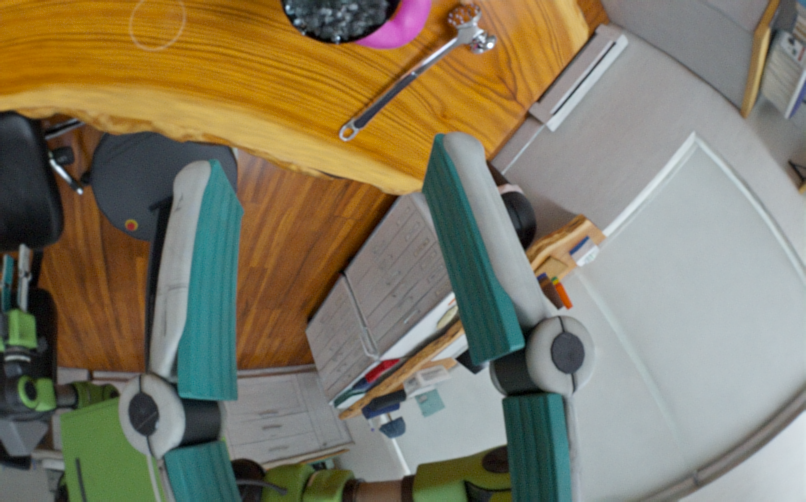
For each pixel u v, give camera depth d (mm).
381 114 395
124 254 1097
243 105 302
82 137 643
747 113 660
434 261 1362
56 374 394
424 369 1728
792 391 488
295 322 2233
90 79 171
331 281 2022
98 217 893
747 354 734
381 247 1633
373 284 1655
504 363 70
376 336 1602
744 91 595
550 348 57
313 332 2126
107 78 185
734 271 834
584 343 58
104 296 1180
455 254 80
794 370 506
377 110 373
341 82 335
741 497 494
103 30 145
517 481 61
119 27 155
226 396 59
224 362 62
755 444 576
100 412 280
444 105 423
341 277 1875
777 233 659
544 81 449
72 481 198
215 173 69
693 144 976
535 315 61
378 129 413
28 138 280
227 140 326
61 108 166
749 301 762
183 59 225
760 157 666
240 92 288
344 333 1825
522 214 1201
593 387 1294
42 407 245
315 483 291
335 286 1922
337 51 301
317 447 2336
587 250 1187
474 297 70
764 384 630
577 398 1346
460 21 293
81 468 218
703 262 957
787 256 611
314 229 1592
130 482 233
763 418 586
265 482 278
